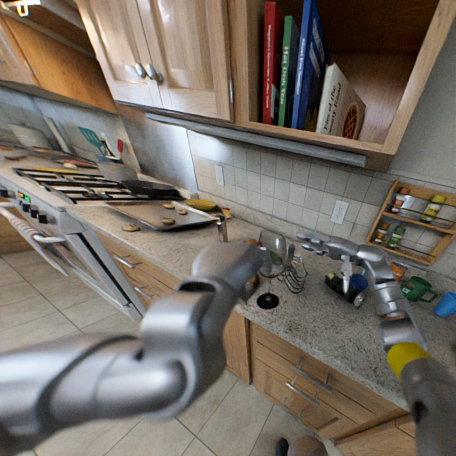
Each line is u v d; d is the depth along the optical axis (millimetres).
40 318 994
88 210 650
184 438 714
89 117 1203
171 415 103
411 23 374
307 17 349
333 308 474
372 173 624
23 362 103
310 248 417
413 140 537
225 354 146
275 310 413
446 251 645
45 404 93
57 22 619
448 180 541
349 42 463
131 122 1038
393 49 448
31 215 631
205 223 772
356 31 426
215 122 522
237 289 174
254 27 398
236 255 183
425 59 284
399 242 703
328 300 502
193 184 1071
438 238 635
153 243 551
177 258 509
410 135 534
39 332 930
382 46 448
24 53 744
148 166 1181
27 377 96
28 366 101
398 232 638
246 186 903
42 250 680
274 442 768
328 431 662
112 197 828
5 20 691
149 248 521
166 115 632
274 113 487
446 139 505
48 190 740
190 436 723
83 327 1006
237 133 548
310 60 406
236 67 412
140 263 622
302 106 449
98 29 513
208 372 119
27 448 112
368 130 568
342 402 473
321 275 632
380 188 636
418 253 692
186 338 109
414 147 544
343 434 658
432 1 326
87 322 1037
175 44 431
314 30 379
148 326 108
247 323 508
